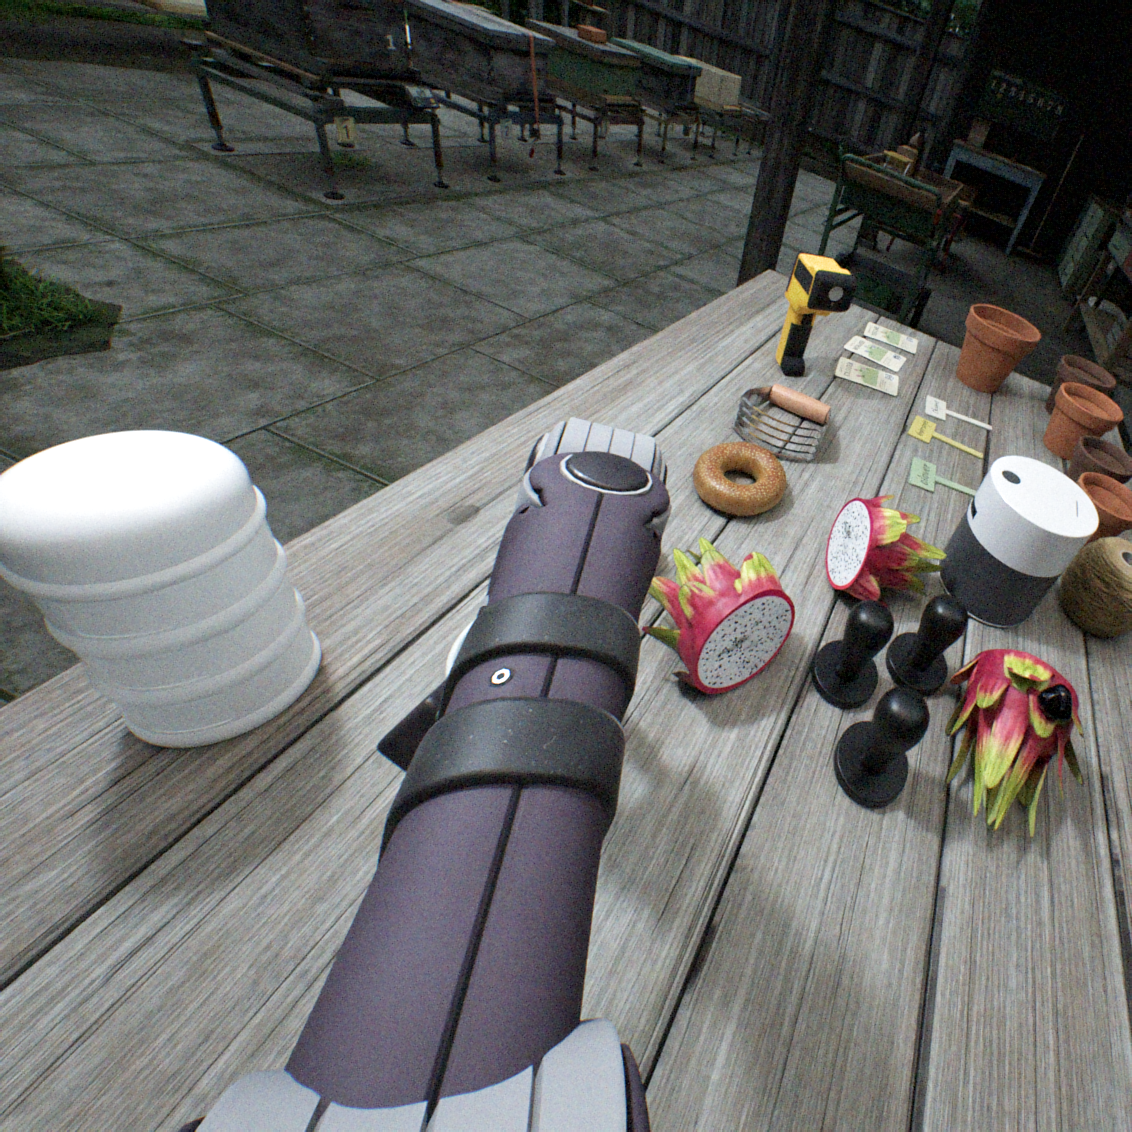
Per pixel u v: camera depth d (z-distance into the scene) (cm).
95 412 127.2
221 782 30.0
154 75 284.7
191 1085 22.7
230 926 26.2
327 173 234.8
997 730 40.6
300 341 165.7
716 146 587.6
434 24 286.4
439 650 38.7
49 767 28.5
